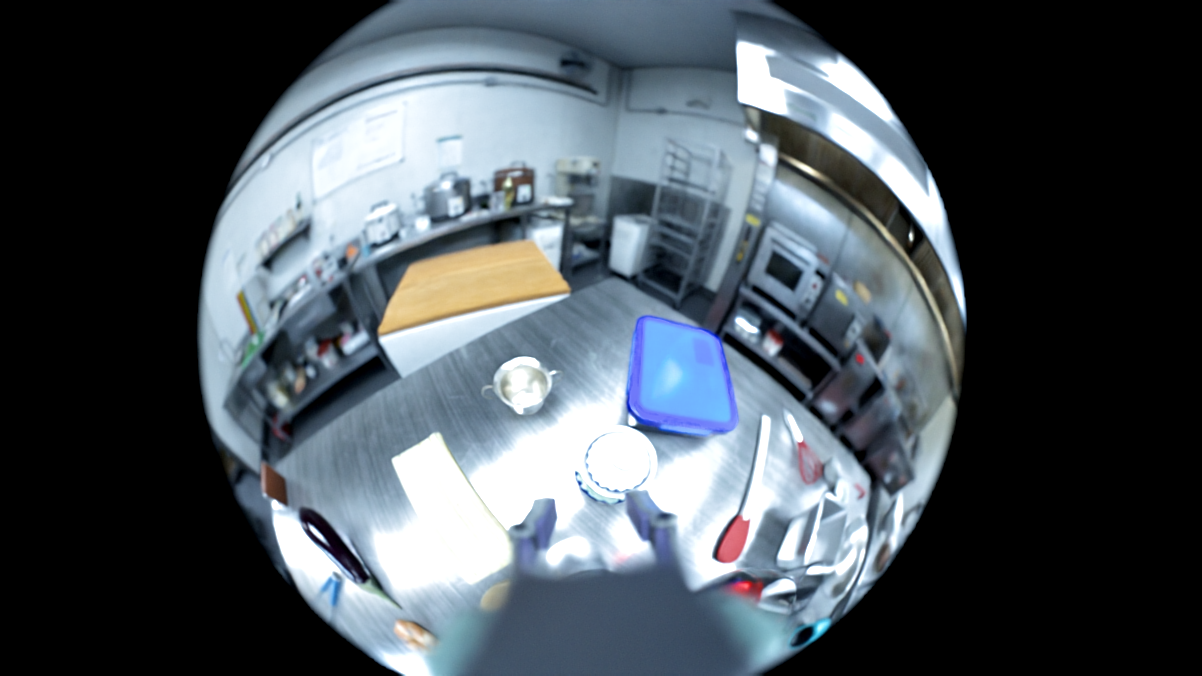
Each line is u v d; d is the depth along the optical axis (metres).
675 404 0.314
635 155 2.195
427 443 0.274
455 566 0.134
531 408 0.322
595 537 0.213
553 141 1.782
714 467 0.291
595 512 0.244
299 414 0.596
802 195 0.990
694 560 0.166
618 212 2.890
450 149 1.178
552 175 2.093
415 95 0.521
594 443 0.263
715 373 0.366
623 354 0.483
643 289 2.454
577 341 0.502
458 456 0.280
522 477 0.275
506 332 0.503
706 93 0.996
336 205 0.656
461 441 0.301
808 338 1.084
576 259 2.473
